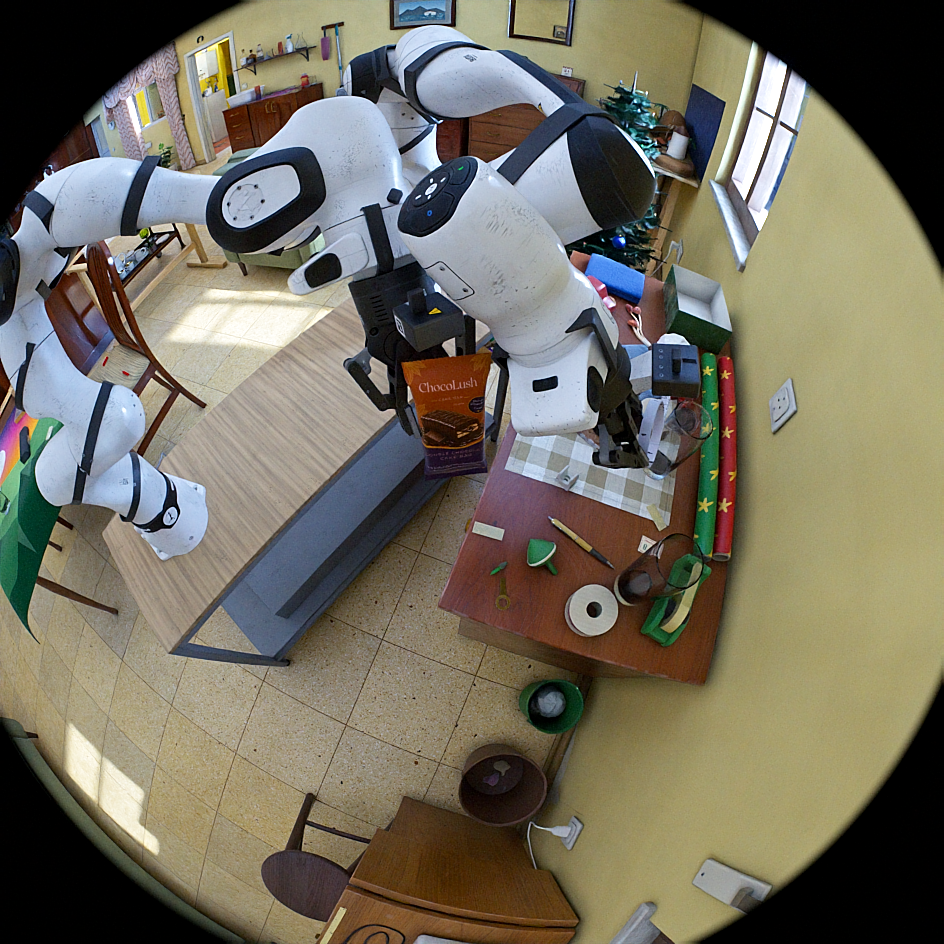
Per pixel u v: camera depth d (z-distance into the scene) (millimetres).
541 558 618
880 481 306
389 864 530
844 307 410
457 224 207
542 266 234
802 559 450
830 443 442
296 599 1170
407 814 916
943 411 178
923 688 119
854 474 368
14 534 647
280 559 1176
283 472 807
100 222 220
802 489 500
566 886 540
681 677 570
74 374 382
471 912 400
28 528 697
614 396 332
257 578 1146
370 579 1409
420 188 226
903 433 264
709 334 843
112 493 507
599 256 981
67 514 1440
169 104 2352
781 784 262
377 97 389
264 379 913
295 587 1141
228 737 1113
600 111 208
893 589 233
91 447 416
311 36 1844
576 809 780
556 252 238
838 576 352
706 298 958
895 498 268
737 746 402
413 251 236
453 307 301
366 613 1356
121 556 705
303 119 227
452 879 528
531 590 639
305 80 2345
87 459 419
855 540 337
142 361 1257
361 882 428
